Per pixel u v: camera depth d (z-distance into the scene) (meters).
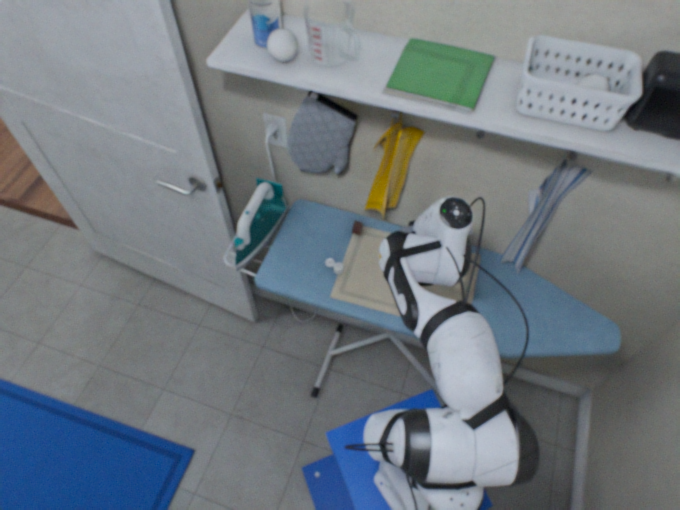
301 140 1.440
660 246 1.381
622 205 1.314
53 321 2.414
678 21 0.935
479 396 0.744
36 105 1.704
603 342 1.400
